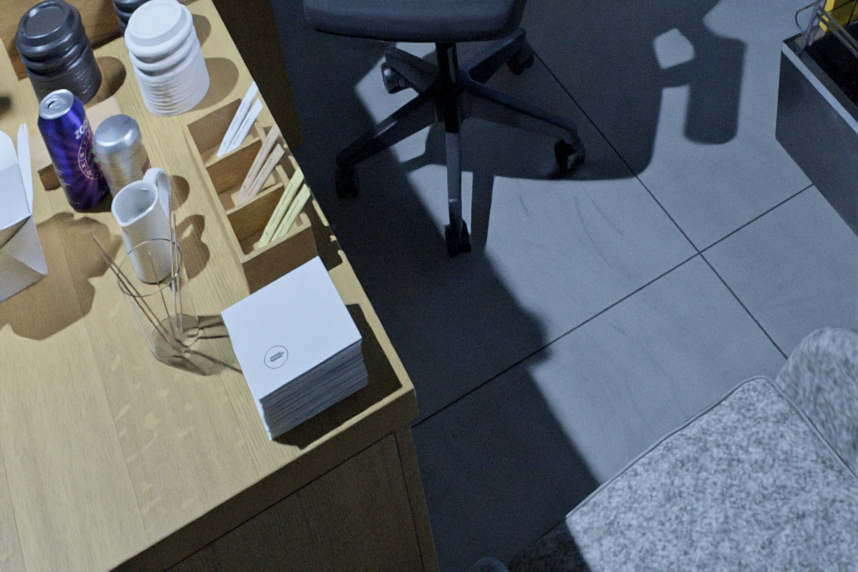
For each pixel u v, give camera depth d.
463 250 2.606
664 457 1.567
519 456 2.276
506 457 2.279
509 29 2.299
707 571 1.451
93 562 1.150
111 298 1.371
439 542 2.188
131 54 1.539
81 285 1.393
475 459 2.288
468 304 2.536
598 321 2.449
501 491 2.234
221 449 1.209
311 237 1.326
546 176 2.740
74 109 1.405
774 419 1.574
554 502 2.201
